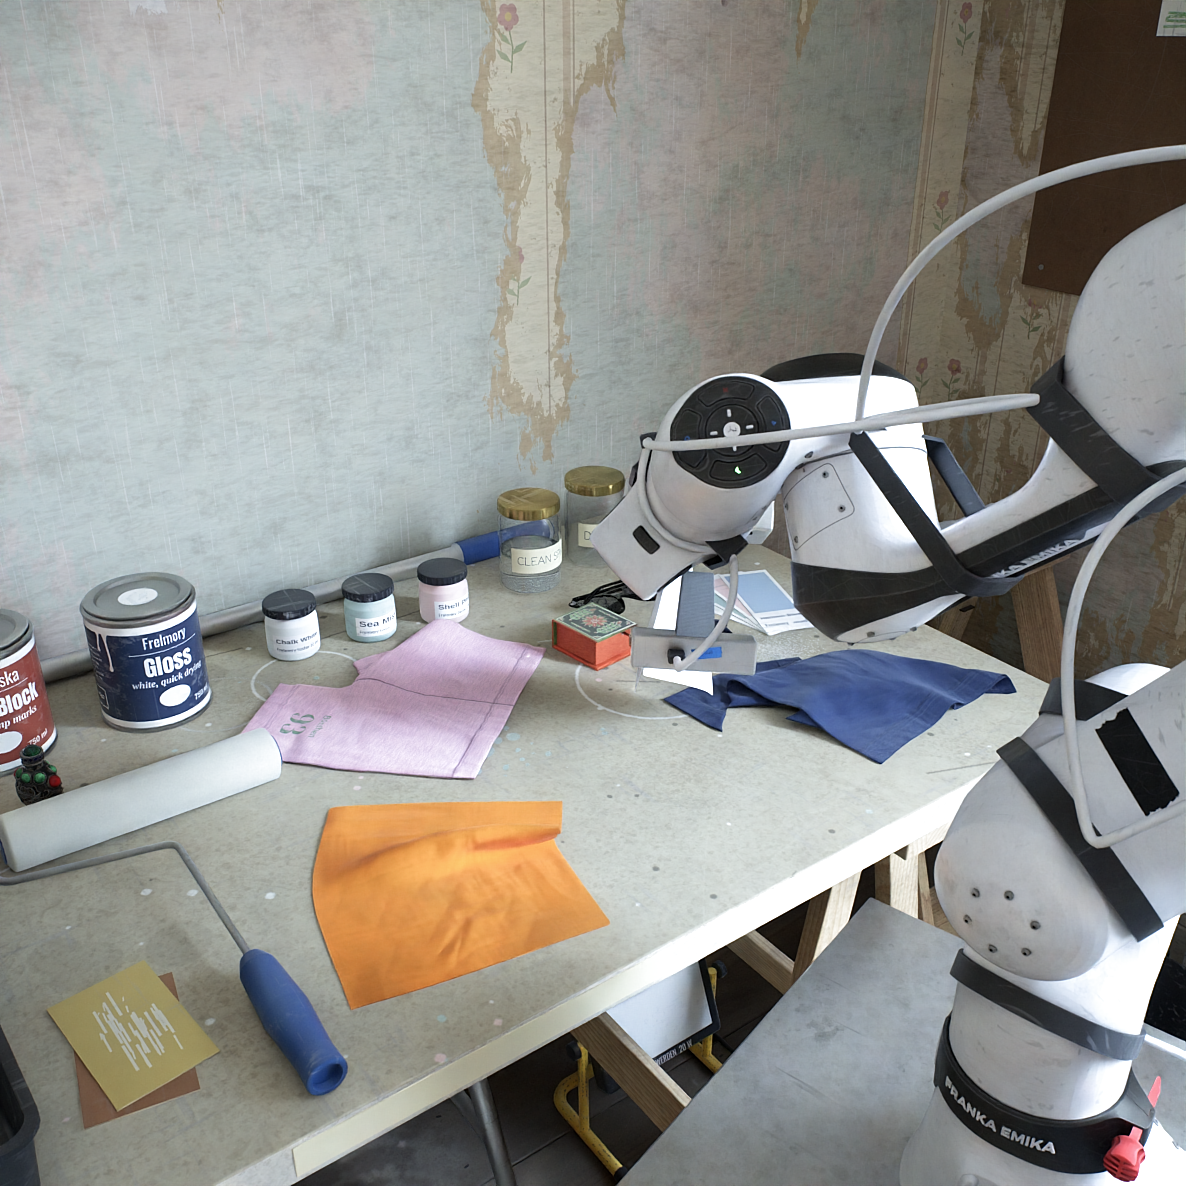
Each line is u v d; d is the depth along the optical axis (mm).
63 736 1166
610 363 1619
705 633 874
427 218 1385
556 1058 1821
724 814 1058
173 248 1231
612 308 1587
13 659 1079
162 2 1144
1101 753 618
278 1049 822
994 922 615
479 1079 840
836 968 1047
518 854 1005
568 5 1393
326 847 1013
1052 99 1735
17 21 1080
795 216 1721
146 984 872
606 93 1465
